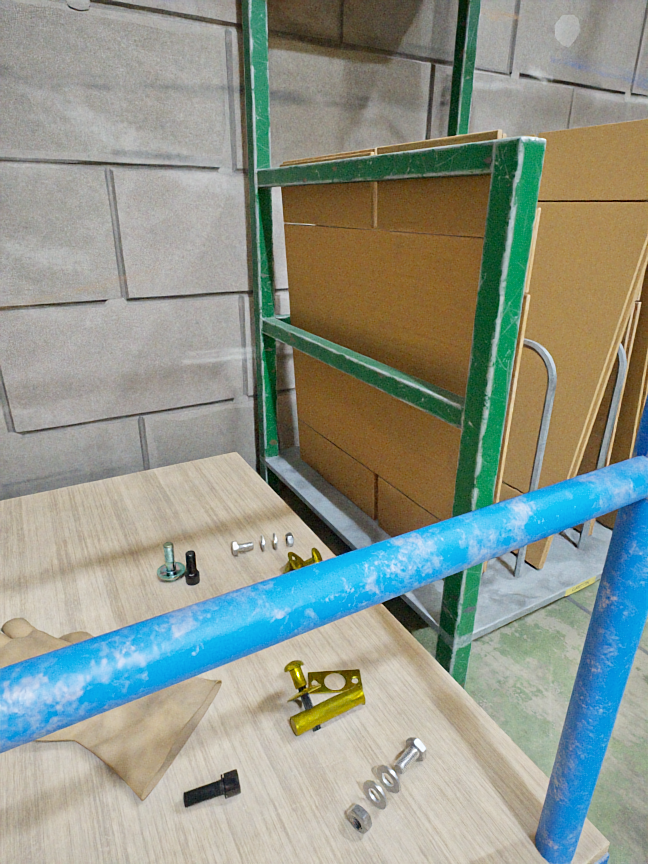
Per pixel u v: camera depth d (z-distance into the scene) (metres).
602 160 0.646
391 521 0.791
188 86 0.817
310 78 0.901
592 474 0.241
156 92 0.800
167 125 0.821
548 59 1.124
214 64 0.824
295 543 0.723
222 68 0.831
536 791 0.419
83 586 0.637
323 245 0.772
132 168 0.823
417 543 0.190
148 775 0.412
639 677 0.706
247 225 0.932
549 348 0.710
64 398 0.881
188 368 0.968
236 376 1.019
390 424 0.730
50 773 0.427
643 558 0.273
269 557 0.694
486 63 1.060
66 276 0.823
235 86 0.851
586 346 0.666
